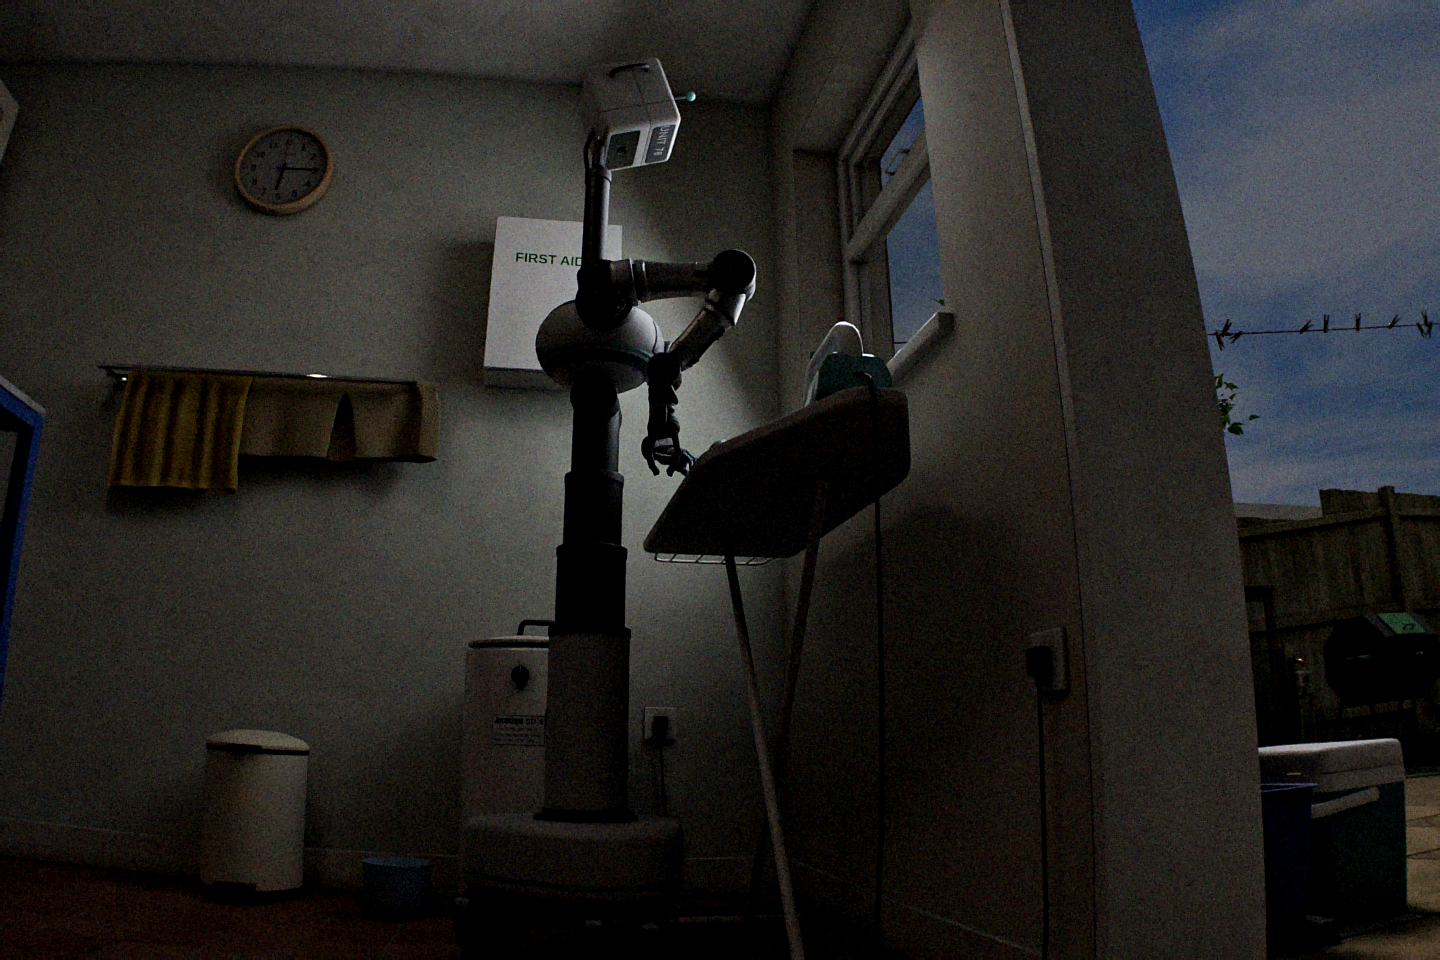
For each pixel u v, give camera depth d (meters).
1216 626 1.211
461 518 2.569
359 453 2.479
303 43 2.755
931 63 1.790
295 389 2.505
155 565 2.378
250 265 2.659
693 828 2.445
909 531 1.812
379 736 2.370
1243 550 6.348
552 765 1.659
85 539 2.358
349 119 2.848
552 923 1.547
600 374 1.850
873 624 1.966
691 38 2.799
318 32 2.712
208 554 2.414
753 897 1.940
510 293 2.614
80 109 2.698
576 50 2.849
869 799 1.907
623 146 2.071
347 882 2.237
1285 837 1.455
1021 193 1.427
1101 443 1.255
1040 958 1.184
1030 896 1.257
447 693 2.433
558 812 1.619
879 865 1.094
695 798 2.469
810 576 1.718
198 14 2.586
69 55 2.692
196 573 2.394
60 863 2.105
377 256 2.737
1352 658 5.198
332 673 2.392
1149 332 1.324
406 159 2.842
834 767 2.137
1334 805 1.571
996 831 1.377
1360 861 1.567
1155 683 1.171
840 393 1.350
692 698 2.543
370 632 2.440
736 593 2.015
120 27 2.599
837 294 2.705
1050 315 1.335
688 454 2.306
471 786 2.069
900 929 1.653
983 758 1.444
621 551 1.789
